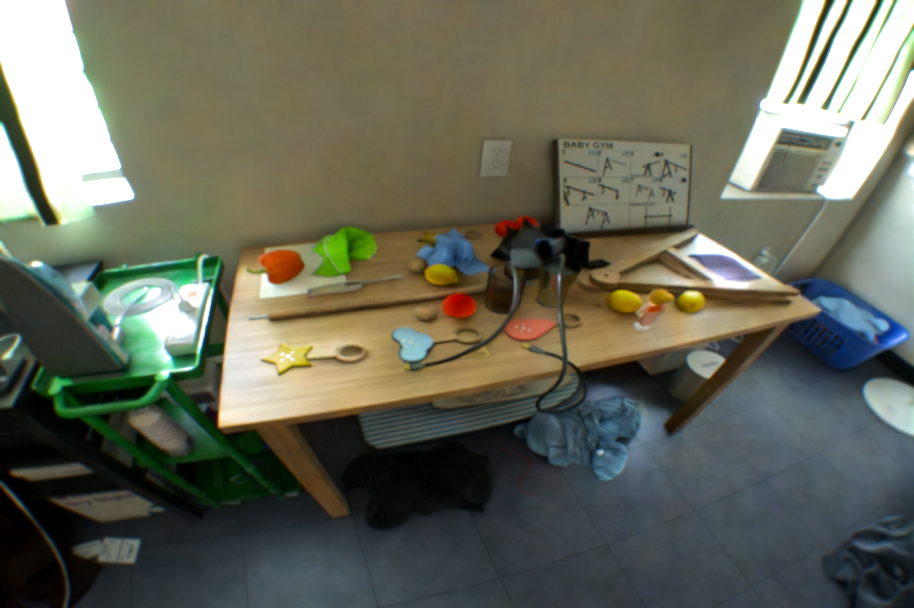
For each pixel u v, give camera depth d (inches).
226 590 32.48
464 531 40.57
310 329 27.93
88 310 21.59
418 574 36.13
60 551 29.79
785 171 54.69
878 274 64.87
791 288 34.04
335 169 34.89
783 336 72.31
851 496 43.12
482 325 29.35
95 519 36.35
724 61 35.78
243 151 31.06
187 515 36.34
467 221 43.55
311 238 39.57
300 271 32.68
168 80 24.90
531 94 34.31
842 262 71.31
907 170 55.27
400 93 31.26
